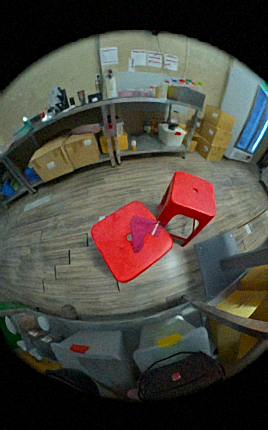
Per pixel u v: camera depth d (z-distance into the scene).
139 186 1.081
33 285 0.559
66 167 0.911
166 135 1.106
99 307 0.568
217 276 0.642
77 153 0.867
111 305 0.583
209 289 0.600
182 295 0.612
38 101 0.446
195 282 0.651
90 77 0.510
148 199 0.999
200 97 0.524
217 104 0.973
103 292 0.628
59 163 0.834
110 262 0.332
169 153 1.415
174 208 0.469
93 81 0.590
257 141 0.982
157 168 1.222
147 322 0.413
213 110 0.791
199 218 0.457
